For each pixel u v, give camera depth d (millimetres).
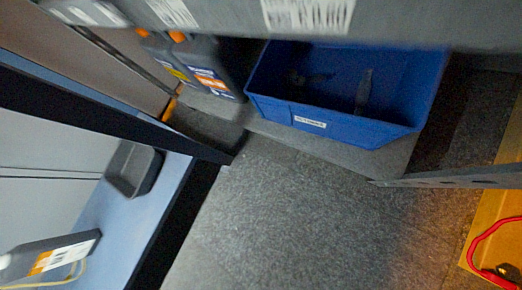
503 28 68
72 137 650
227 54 412
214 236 631
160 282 666
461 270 377
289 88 531
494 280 312
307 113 365
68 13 312
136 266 503
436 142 456
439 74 261
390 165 387
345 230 480
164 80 880
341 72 491
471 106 449
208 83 542
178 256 667
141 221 536
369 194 482
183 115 891
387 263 427
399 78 427
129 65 566
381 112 421
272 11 109
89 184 759
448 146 444
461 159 428
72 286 577
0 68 159
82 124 228
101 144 745
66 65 564
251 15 120
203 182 720
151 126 317
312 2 92
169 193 523
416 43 87
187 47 419
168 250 693
